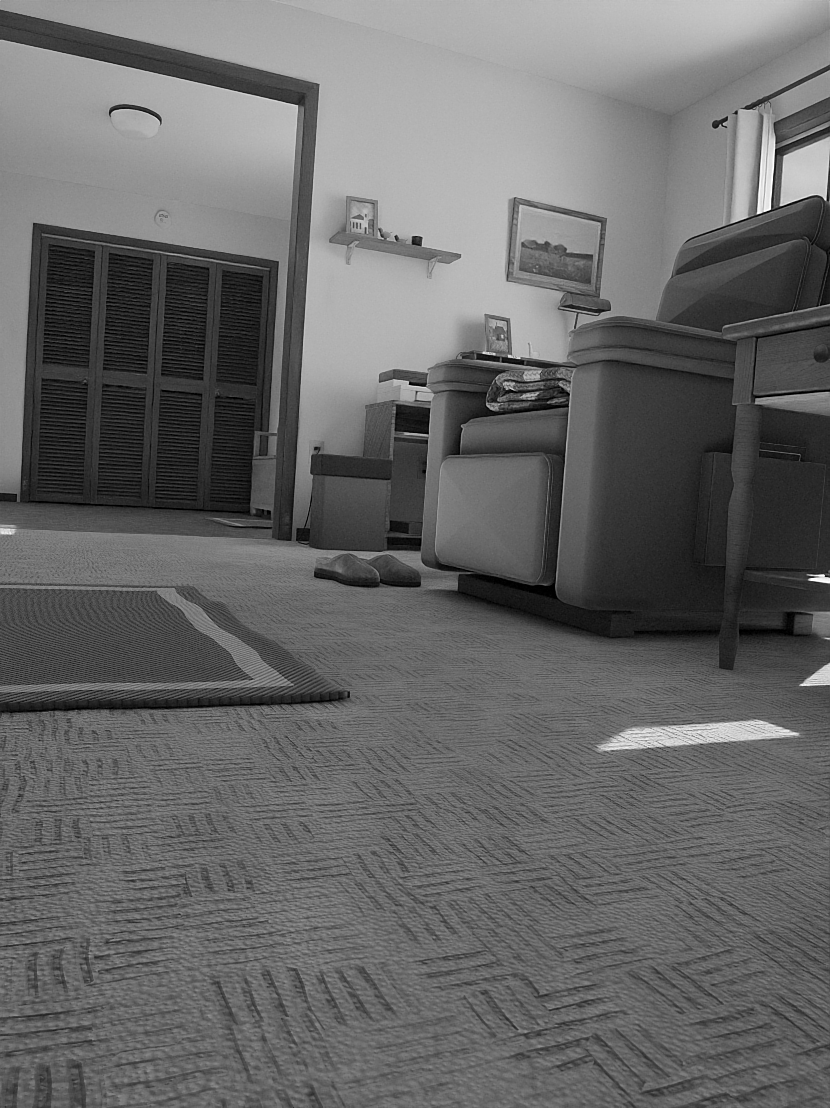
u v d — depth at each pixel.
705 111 4.379
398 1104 0.359
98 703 0.940
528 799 0.749
